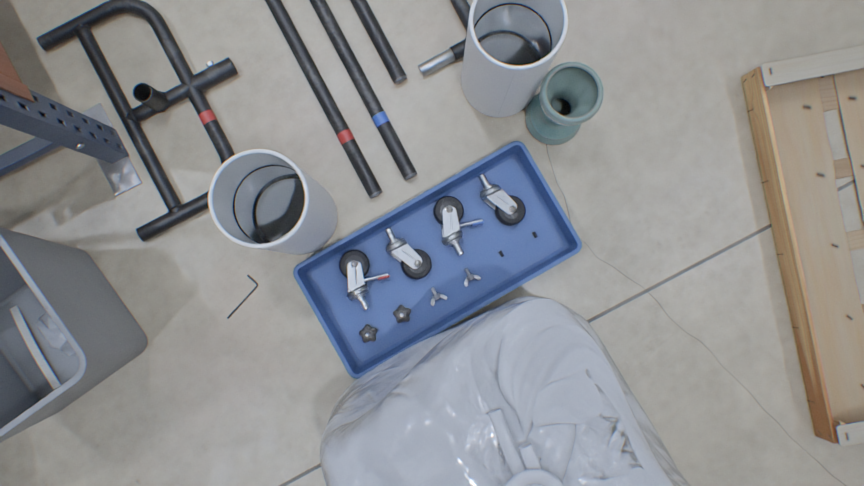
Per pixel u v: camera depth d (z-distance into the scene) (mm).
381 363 1247
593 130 1312
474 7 1011
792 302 1274
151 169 1283
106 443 1285
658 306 1297
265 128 1312
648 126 1312
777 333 1295
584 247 1302
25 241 1079
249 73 1316
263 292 1298
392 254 1289
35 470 1283
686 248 1302
